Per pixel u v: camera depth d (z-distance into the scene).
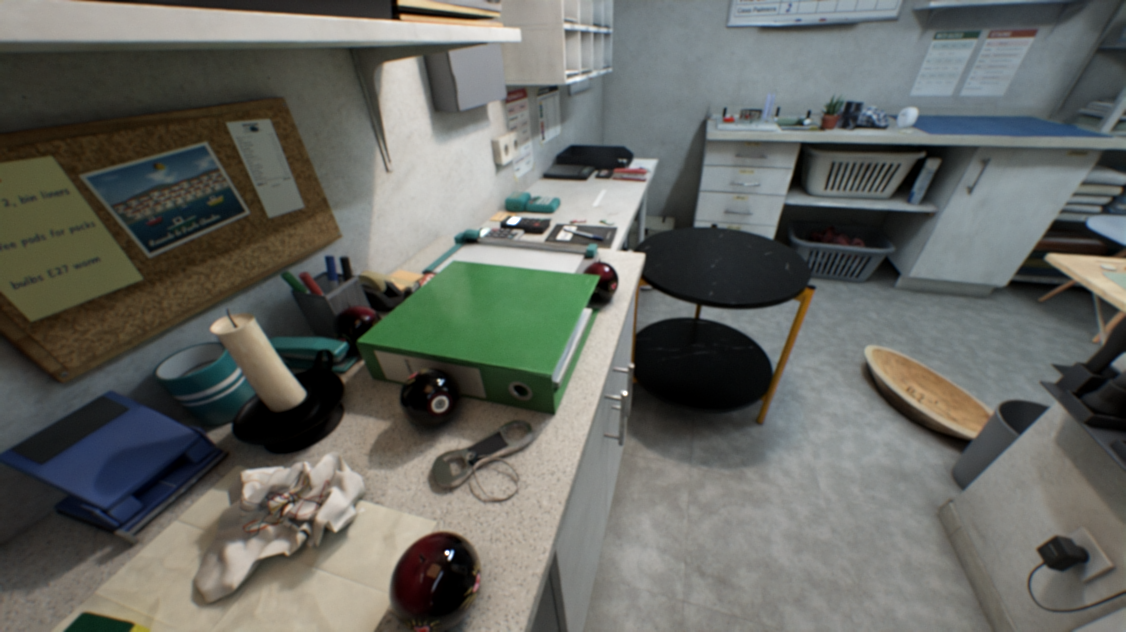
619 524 1.289
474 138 1.223
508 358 0.545
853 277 2.484
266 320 0.676
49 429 0.426
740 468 1.445
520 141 1.539
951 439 1.525
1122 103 1.815
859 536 1.238
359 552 0.412
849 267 2.557
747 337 1.793
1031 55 2.064
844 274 2.545
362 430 0.546
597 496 0.875
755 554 1.203
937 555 1.187
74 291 0.443
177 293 0.536
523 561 0.402
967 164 1.949
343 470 0.460
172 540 0.428
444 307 0.657
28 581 0.399
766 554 1.202
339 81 0.747
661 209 3.065
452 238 1.094
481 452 0.500
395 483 0.478
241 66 0.587
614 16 2.434
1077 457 0.894
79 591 0.390
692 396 1.503
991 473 1.114
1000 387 1.741
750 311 2.280
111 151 0.457
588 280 0.720
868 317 2.201
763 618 1.069
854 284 2.498
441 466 0.484
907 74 2.234
